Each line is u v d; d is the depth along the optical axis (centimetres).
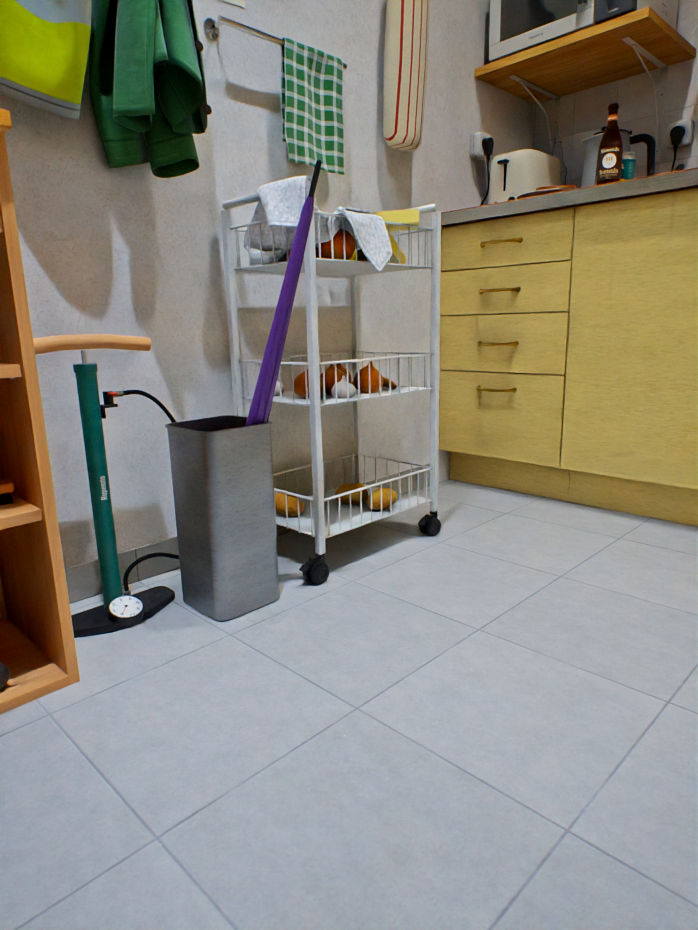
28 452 93.9
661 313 157.0
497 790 75.6
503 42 192.7
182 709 93.3
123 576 137.8
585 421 176.2
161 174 126.6
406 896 62.0
